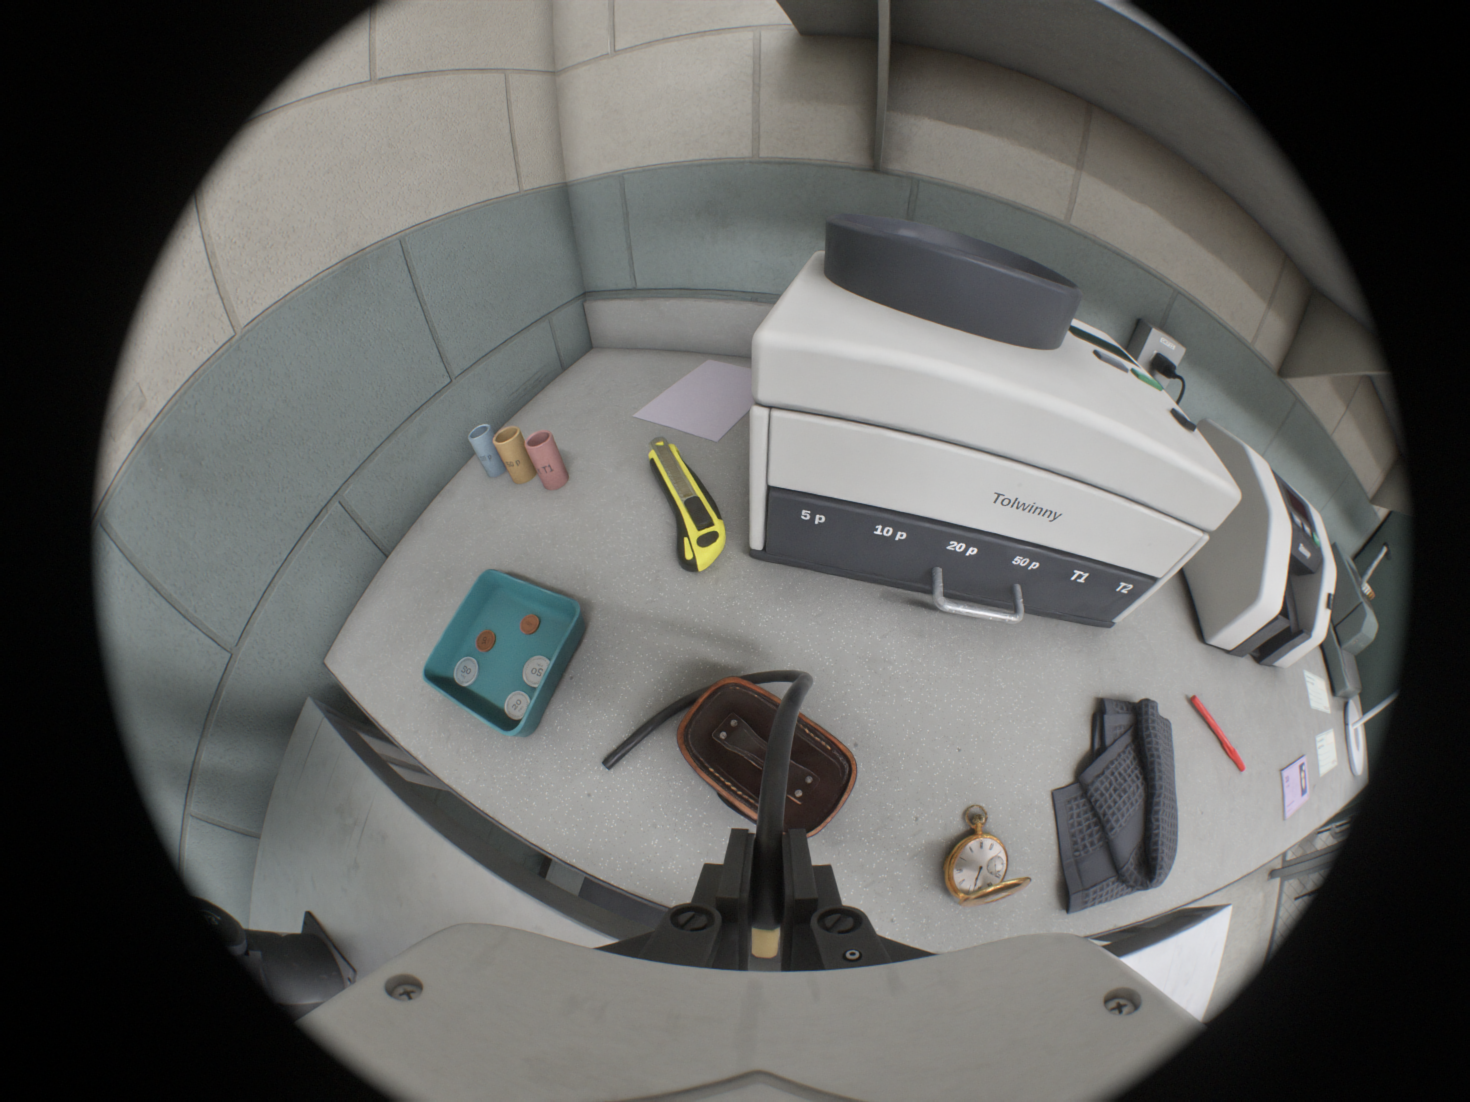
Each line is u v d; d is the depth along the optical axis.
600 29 0.174
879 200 0.345
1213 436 0.258
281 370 0.150
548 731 0.237
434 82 0.111
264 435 0.151
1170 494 0.156
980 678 0.263
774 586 0.316
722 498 0.377
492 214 0.306
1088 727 0.227
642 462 0.411
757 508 0.273
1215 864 0.102
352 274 0.182
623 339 0.590
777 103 0.269
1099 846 0.154
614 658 0.275
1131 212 0.209
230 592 0.131
